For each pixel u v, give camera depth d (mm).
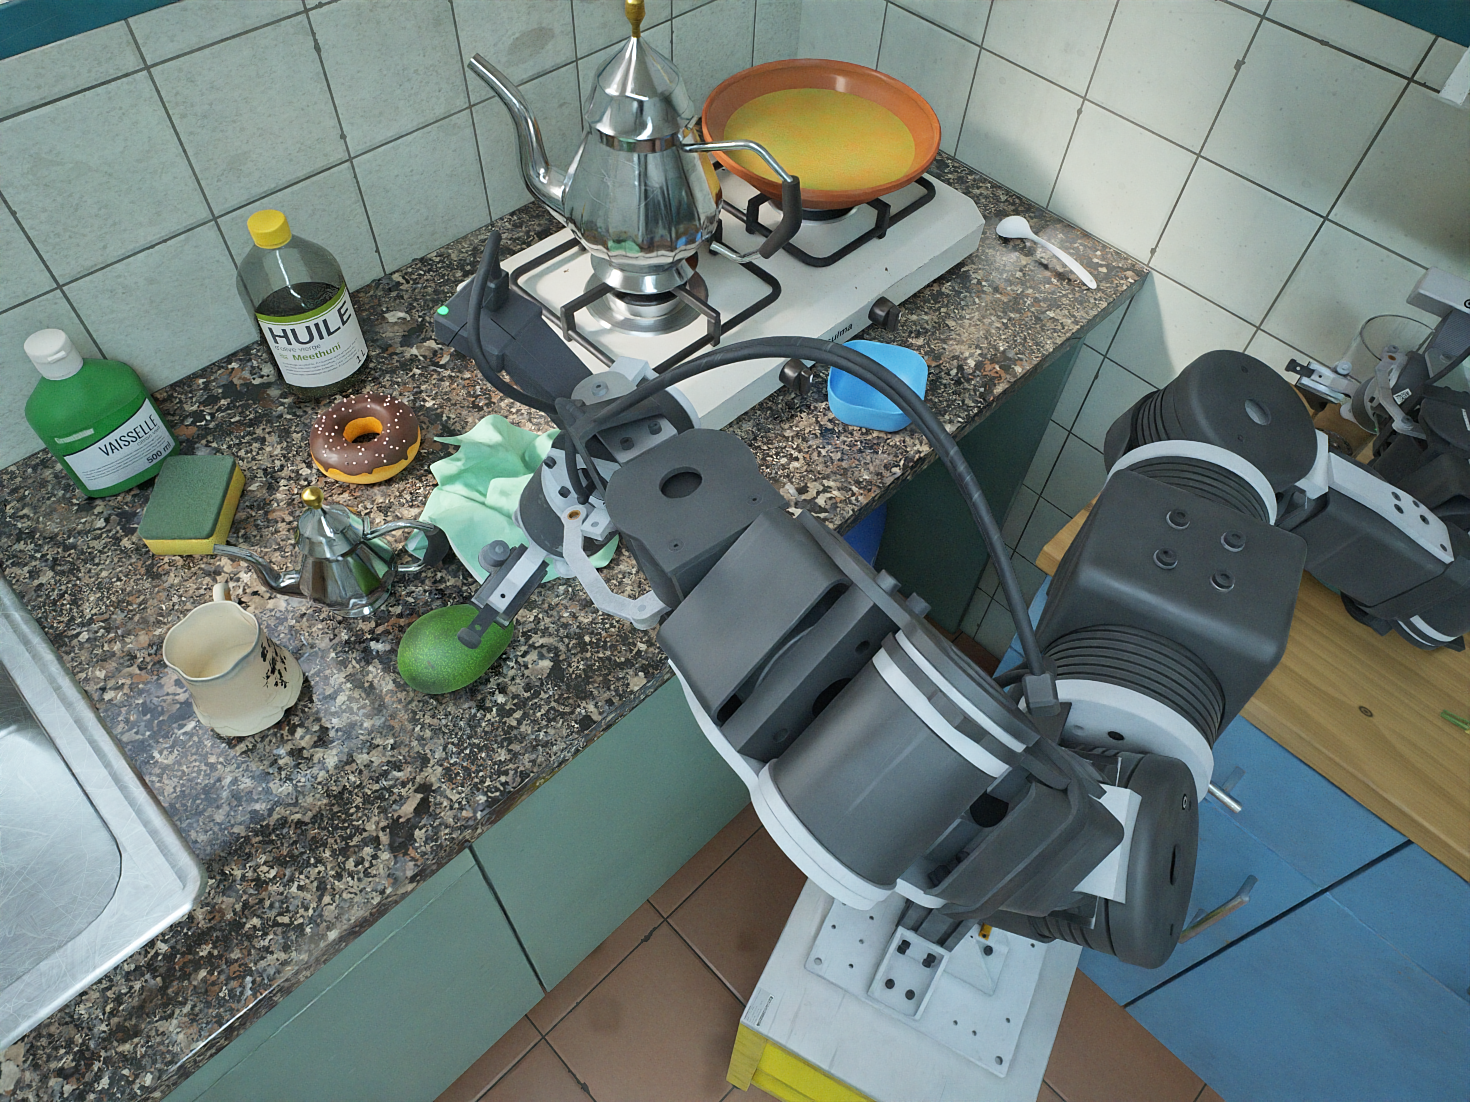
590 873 1201
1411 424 765
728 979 1561
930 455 1033
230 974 704
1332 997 1094
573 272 1058
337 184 1030
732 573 371
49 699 818
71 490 947
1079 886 439
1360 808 908
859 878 318
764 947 1592
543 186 961
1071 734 533
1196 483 587
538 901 1126
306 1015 864
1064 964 1142
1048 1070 1504
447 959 1029
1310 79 971
